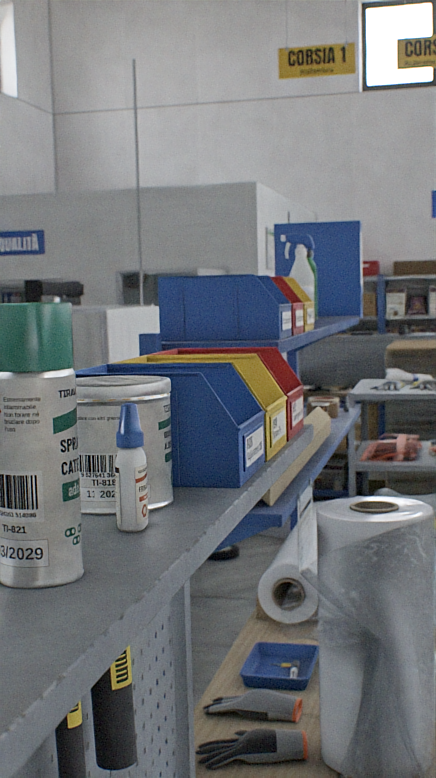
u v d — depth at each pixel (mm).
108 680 1159
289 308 1963
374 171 10803
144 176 11399
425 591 1850
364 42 10874
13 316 688
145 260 7893
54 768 1137
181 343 1828
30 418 693
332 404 3163
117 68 11344
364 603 1822
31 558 703
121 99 11370
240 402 1194
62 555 710
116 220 7914
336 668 1870
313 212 10999
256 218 7655
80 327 5851
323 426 2690
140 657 1455
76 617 640
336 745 1886
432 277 10174
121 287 8005
